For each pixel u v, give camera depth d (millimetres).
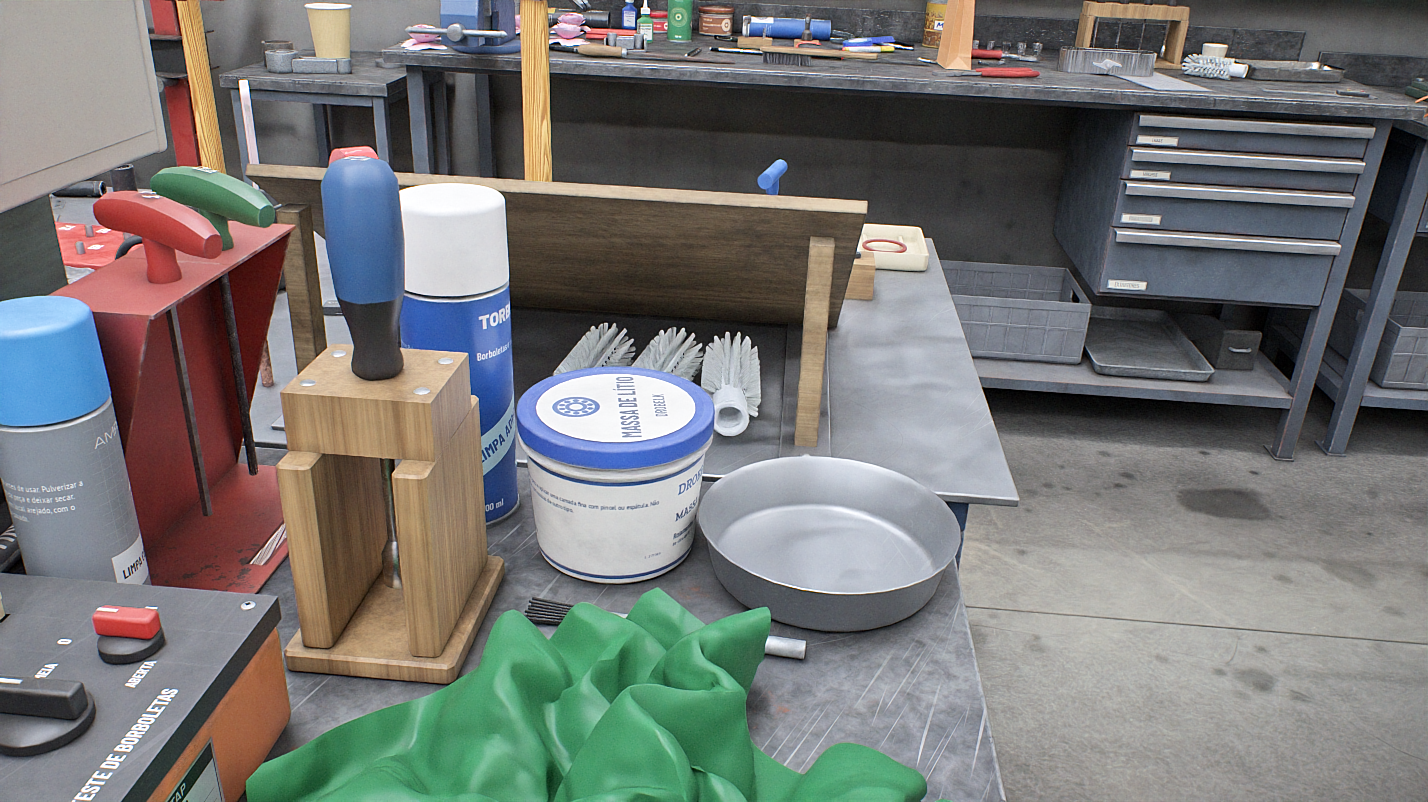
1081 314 2797
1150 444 2842
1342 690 1969
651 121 3199
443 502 524
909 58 2715
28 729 388
